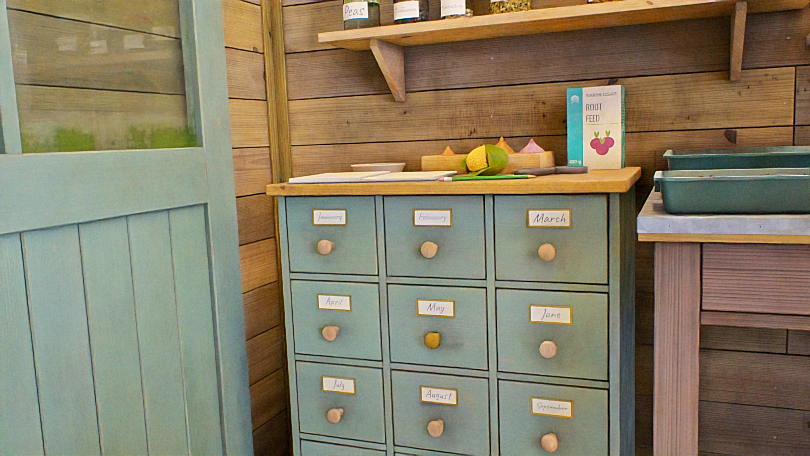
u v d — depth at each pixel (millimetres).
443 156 1495
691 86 1456
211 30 1494
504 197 1227
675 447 1009
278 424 1867
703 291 967
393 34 1485
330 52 1754
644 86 1490
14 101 1064
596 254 1180
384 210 1317
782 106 1400
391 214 1312
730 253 948
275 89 1818
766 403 1484
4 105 1049
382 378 1368
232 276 1574
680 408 999
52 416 1141
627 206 1306
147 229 1338
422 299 1309
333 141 1783
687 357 986
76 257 1182
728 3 1271
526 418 1266
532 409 1260
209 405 1520
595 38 1515
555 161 1581
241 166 1698
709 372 1518
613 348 1192
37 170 1098
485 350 1278
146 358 1340
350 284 1364
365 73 1726
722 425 1524
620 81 1507
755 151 1383
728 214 944
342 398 1406
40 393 1120
